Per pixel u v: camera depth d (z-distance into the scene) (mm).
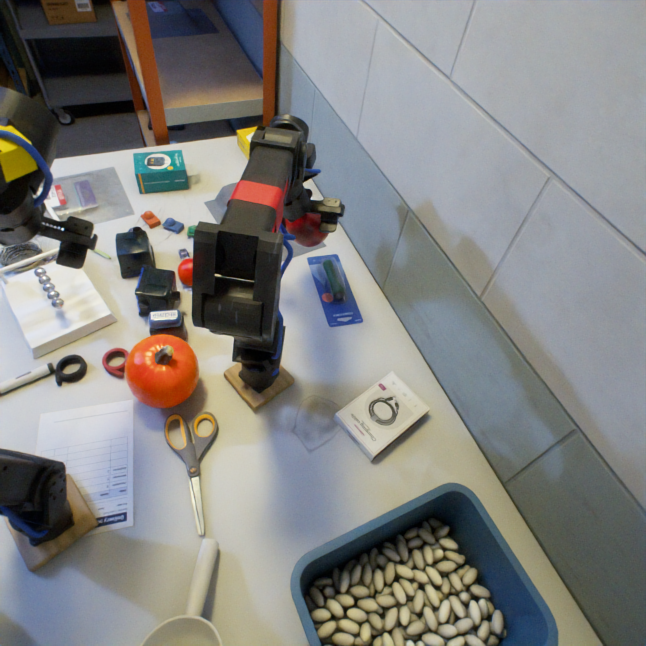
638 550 553
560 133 510
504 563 605
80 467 719
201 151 1255
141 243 936
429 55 678
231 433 778
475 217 672
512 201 598
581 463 599
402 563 677
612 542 586
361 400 814
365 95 873
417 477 763
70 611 610
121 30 1480
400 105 776
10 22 2689
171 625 572
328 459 767
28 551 632
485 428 778
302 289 988
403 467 771
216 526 688
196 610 580
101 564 644
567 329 567
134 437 757
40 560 626
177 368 728
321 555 577
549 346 600
